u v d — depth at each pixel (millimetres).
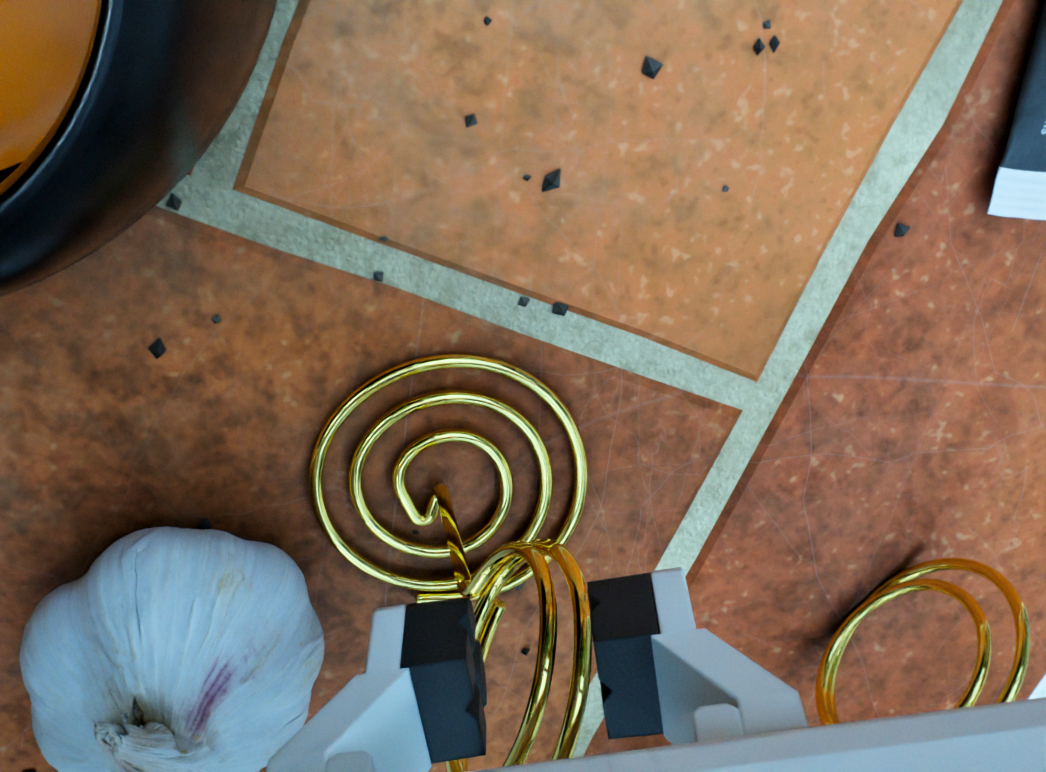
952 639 295
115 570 220
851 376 260
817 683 278
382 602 264
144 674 213
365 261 233
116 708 214
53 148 151
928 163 244
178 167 177
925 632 293
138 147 158
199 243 225
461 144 226
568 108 227
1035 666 304
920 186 245
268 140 220
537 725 184
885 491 274
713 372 256
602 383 251
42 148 152
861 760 146
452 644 190
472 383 246
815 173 240
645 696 190
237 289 230
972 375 266
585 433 255
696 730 165
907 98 238
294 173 223
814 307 253
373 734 180
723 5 224
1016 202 243
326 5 212
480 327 242
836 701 297
